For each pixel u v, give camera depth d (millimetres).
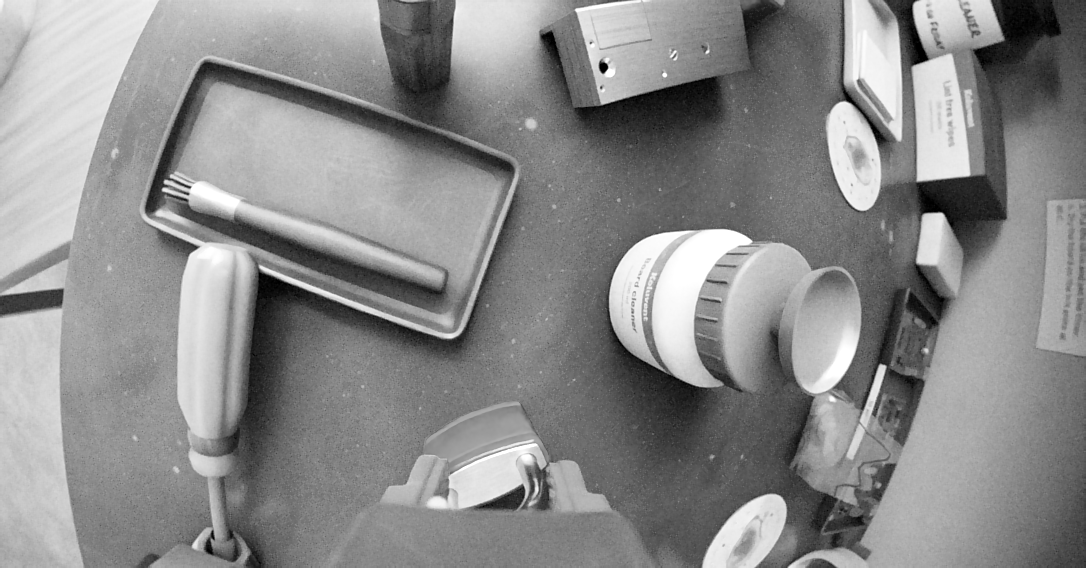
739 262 109
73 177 183
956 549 172
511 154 165
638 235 180
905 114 240
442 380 165
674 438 195
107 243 124
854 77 199
